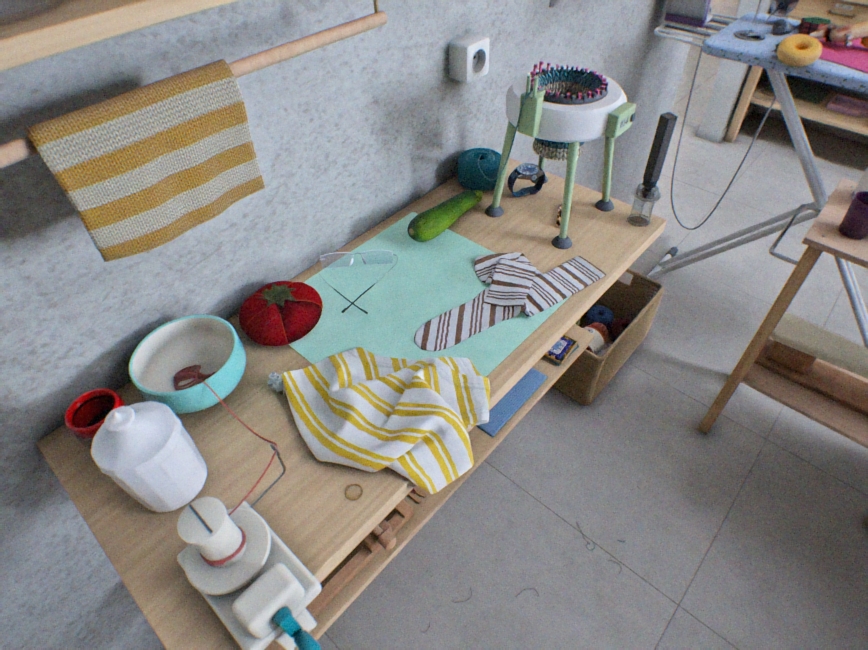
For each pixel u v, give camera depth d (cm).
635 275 170.2
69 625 87.7
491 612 122.4
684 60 180.7
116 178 47.6
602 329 164.8
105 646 97.3
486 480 145.9
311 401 70.4
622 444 152.4
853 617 118.3
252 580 53.0
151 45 56.4
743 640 116.2
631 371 171.0
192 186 53.8
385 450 61.7
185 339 74.7
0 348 59.2
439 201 104.1
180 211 54.0
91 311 65.5
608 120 79.6
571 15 115.0
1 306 57.3
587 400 159.2
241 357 69.7
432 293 85.4
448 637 119.0
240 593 52.1
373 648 117.8
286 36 67.7
